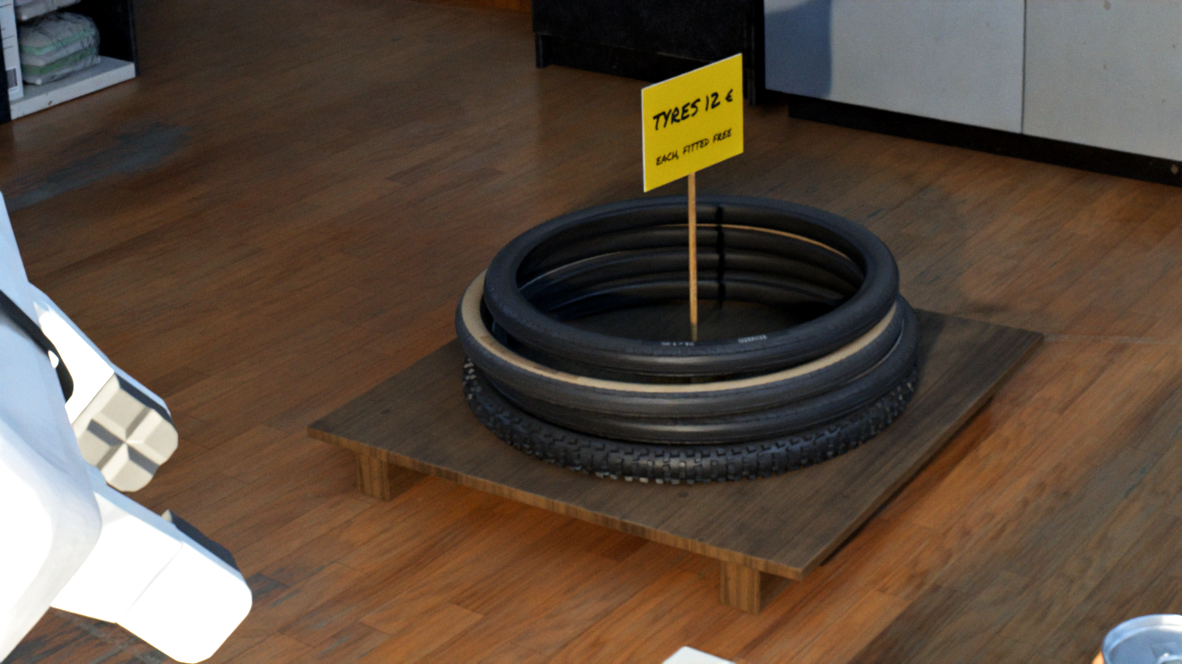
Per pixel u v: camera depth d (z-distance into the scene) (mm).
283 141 4552
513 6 5454
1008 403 3090
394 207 4119
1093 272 3535
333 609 2684
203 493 3021
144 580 338
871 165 4148
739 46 4507
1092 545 2658
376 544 2845
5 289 368
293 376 3395
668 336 3207
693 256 2997
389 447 2915
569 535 2830
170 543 337
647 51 4679
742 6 4477
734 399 2700
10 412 298
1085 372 3163
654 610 2622
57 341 423
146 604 341
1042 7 3915
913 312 2996
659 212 3295
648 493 2728
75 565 284
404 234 3976
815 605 2595
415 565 2782
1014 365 3005
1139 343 3242
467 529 2869
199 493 3021
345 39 5290
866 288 2868
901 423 2855
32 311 372
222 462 3114
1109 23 3824
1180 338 3242
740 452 2722
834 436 2756
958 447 2971
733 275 3297
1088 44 3865
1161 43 3759
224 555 353
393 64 5053
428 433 2949
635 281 3312
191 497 3011
